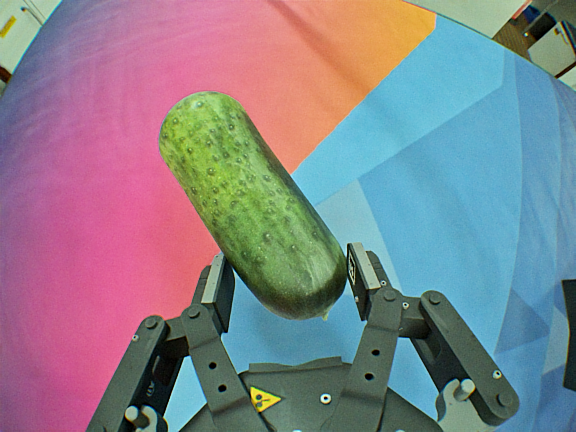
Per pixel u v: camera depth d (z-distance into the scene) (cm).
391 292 10.0
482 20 98.5
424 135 29.2
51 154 24.8
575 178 31.8
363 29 32.0
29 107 25.6
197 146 12.1
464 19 102.7
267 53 29.6
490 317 25.7
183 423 20.9
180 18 30.0
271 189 12.4
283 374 7.6
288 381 7.3
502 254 27.4
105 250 23.6
